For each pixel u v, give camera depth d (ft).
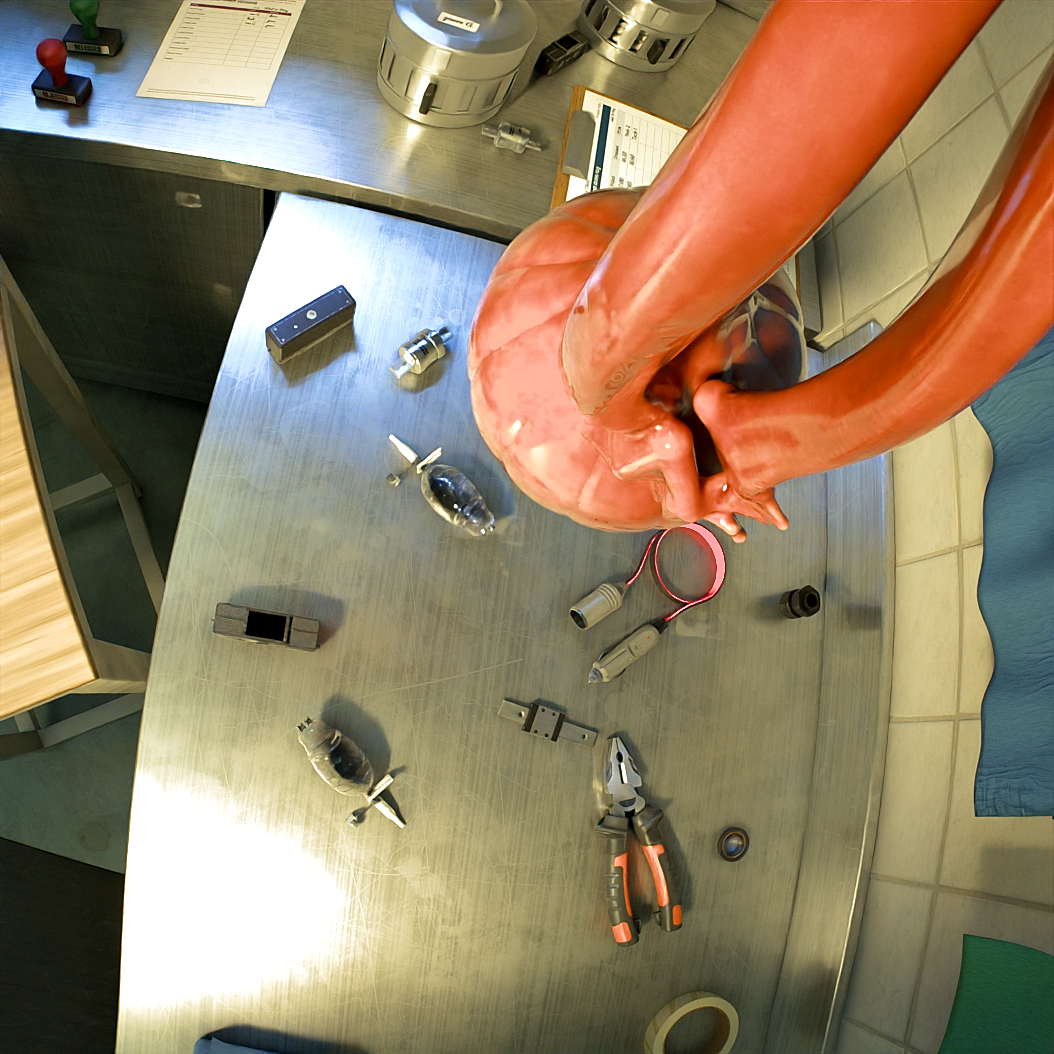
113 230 2.594
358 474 1.975
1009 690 1.280
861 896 1.825
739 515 2.320
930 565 1.983
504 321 0.626
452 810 1.842
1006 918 1.346
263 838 1.678
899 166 2.327
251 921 1.610
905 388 0.234
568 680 2.022
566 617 2.062
